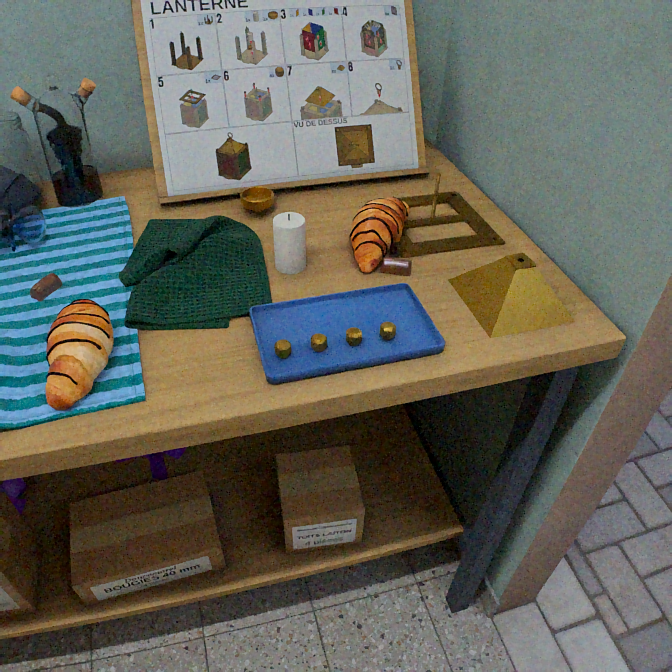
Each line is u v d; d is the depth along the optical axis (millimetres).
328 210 848
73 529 985
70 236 780
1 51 781
